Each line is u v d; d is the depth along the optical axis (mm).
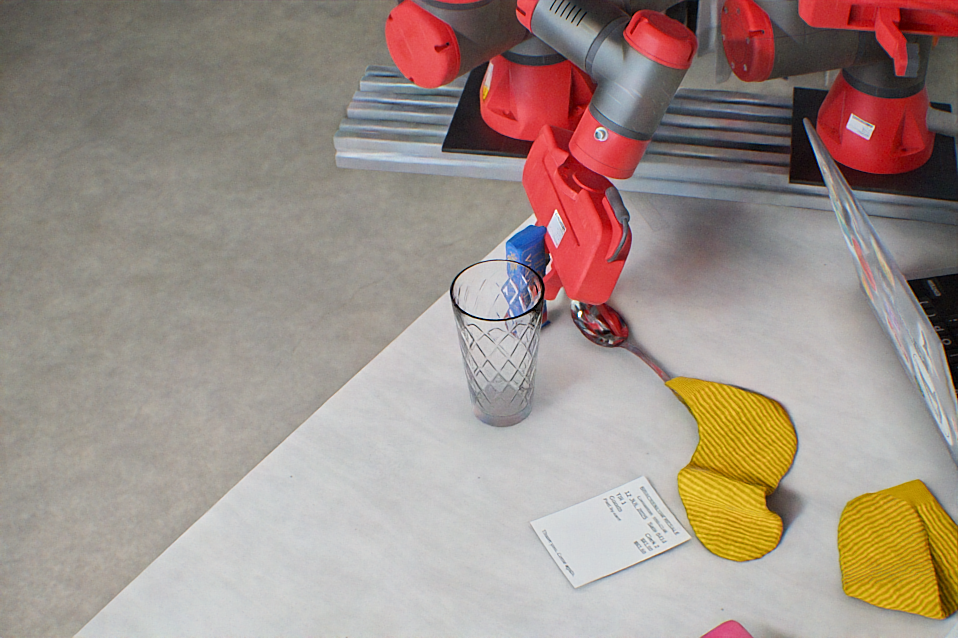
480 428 1312
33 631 2289
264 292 2867
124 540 2422
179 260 2952
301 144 3228
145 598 1187
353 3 3681
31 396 2683
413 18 1374
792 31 1360
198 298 2863
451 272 2887
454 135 1560
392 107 1615
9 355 2768
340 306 2827
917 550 1178
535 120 1530
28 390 2695
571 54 1256
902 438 1282
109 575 2369
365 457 1292
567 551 1206
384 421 1323
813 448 1279
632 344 1383
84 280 2921
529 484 1262
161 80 3460
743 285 1439
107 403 2661
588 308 1403
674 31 1215
